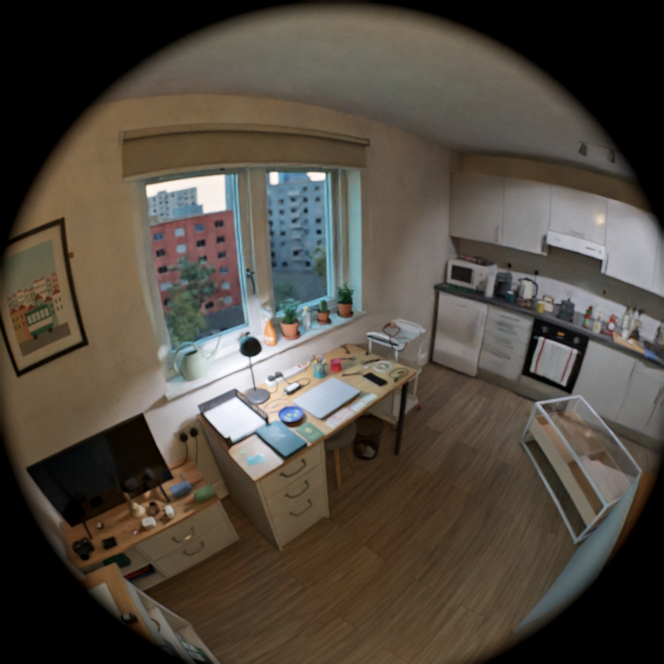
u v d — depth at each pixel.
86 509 0.985
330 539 1.630
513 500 1.728
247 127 1.214
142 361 1.300
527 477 1.885
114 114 0.761
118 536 1.017
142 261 1.269
